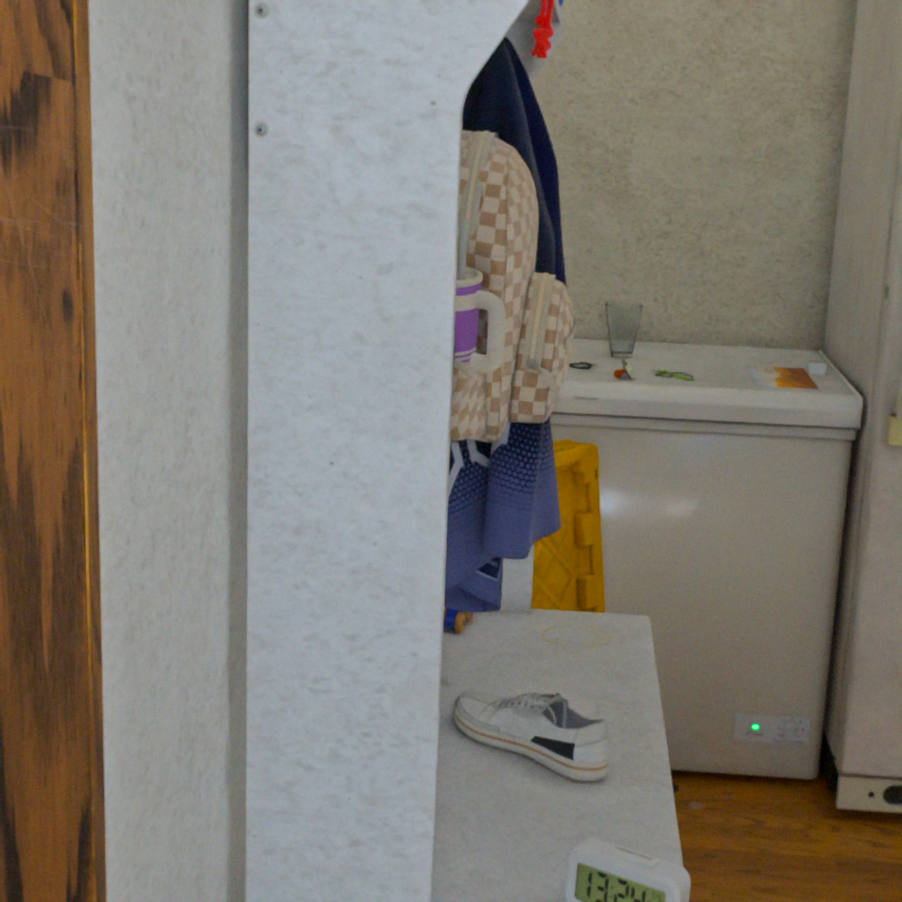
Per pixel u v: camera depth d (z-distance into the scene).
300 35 0.955
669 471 3.006
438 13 0.945
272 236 0.987
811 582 3.037
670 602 3.071
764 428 2.969
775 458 2.983
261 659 1.058
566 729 2.000
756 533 3.022
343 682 1.057
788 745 3.123
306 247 0.987
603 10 3.331
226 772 1.072
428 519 1.024
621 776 2.022
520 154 2.028
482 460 2.170
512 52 2.193
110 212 0.729
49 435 0.694
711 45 3.330
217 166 0.944
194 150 0.884
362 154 0.970
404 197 0.974
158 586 0.857
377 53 0.954
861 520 2.903
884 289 2.828
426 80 0.956
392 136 0.966
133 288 0.775
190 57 0.864
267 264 0.992
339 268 0.988
